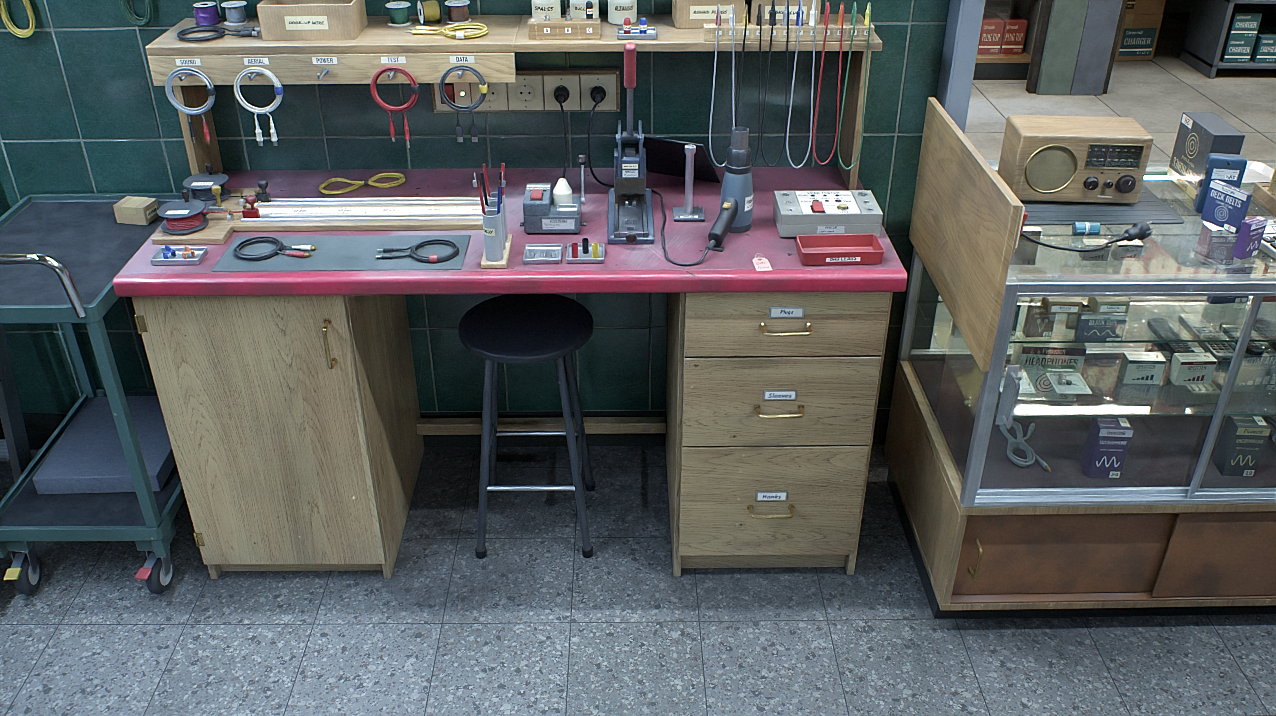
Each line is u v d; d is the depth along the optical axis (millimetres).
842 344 2292
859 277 2174
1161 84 6115
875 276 2174
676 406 2429
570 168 2674
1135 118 5602
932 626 2502
